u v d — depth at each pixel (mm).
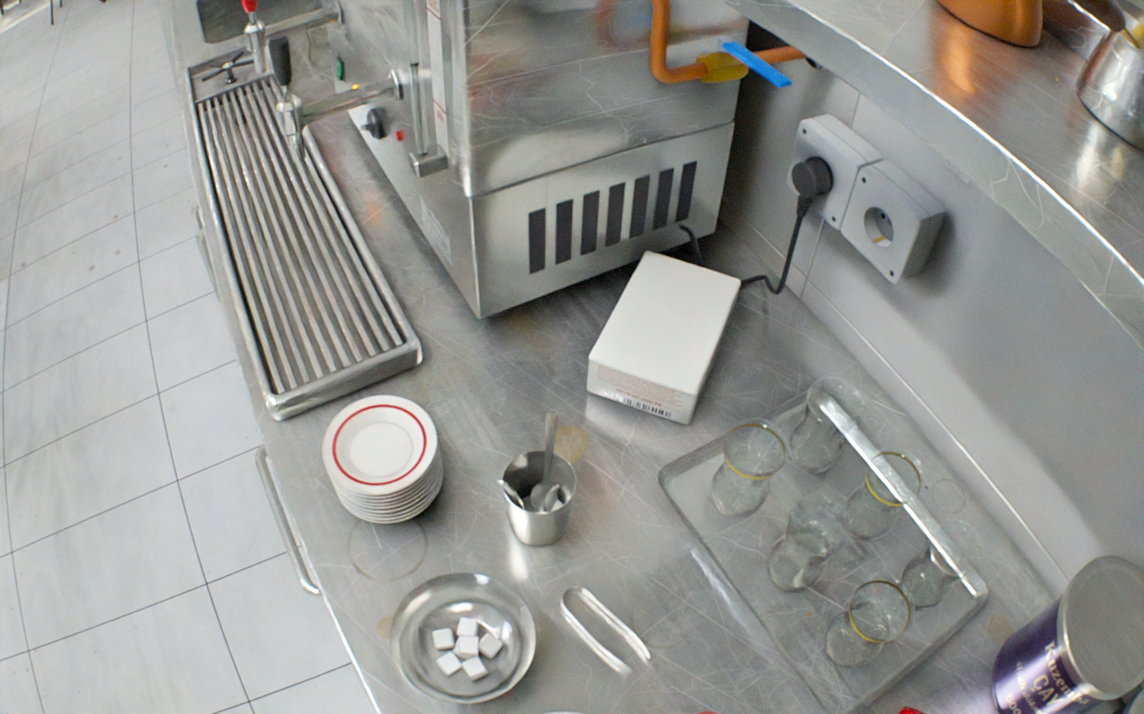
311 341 812
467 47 564
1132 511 522
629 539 683
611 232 813
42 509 1564
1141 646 448
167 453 1718
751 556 672
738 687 590
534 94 631
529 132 659
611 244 827
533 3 562
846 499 711
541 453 661
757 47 790
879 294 775
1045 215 299
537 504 691
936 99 334
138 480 1658
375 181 1005
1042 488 632
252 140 1069
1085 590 491
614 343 757
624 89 676
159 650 1380
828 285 848
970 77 354
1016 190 310
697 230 888
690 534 687
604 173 747
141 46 3285
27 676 1251
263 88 1137
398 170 894
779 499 711
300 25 845
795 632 622
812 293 881
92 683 1289
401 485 635
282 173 1010
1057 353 573
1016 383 632
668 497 694
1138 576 491
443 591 614
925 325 726
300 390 735
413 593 598
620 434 756
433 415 763
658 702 582
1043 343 586
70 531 1537
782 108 798
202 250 1103
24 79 3247
